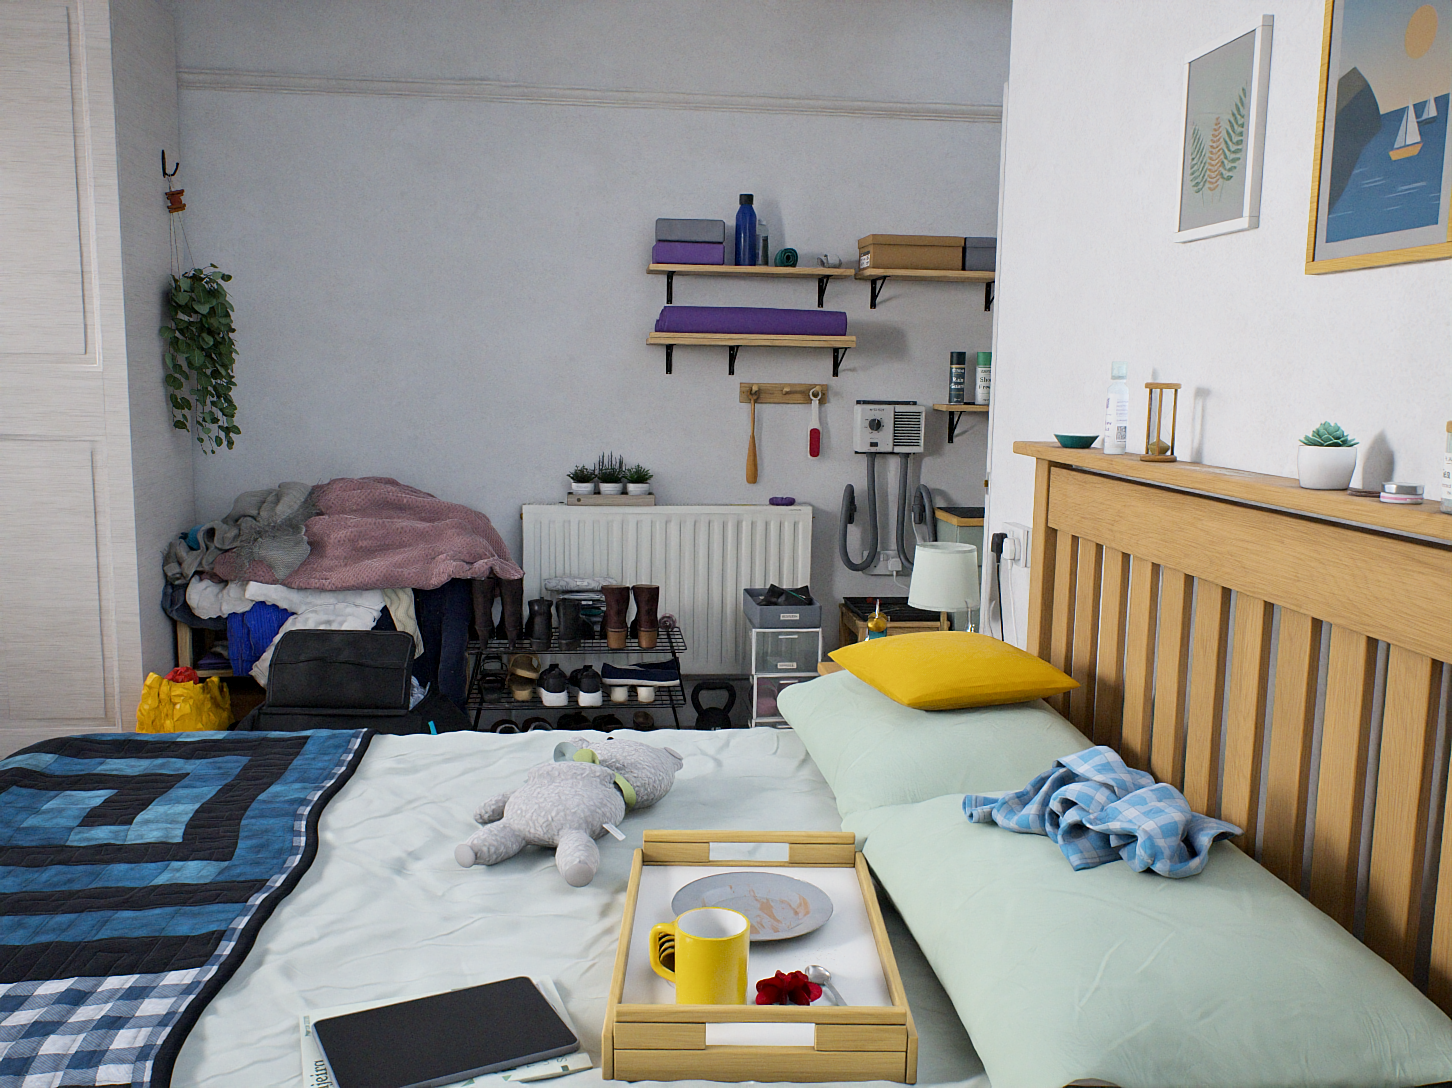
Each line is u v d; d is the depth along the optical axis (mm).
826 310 4420
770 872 1737
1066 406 2601
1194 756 1928
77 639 3710
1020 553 2770
